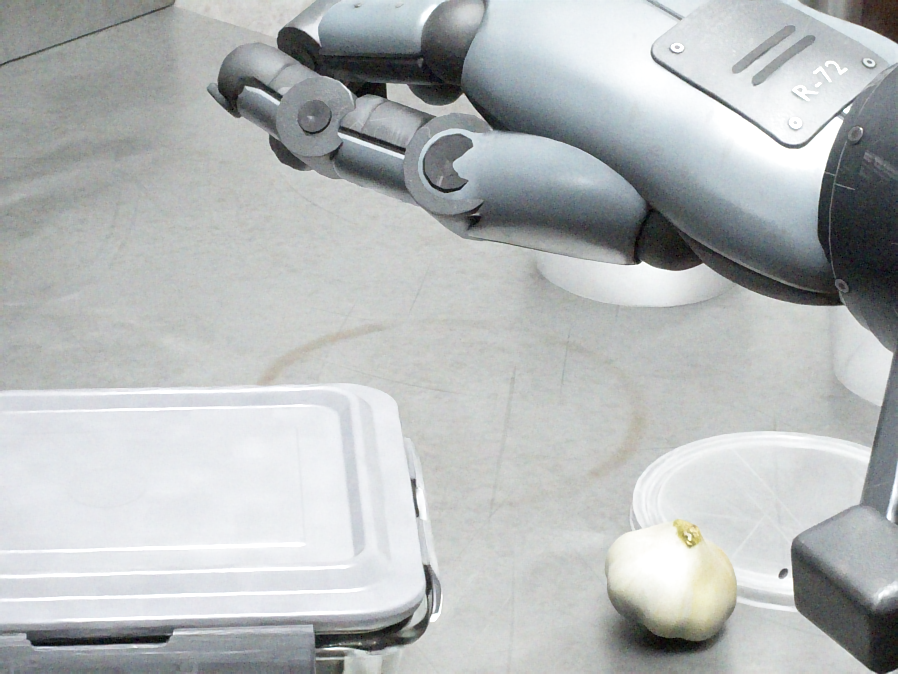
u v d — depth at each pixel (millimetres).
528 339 1097
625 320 1116
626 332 1105
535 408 1040
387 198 1230
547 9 521
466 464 997
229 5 1541
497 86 519
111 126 1305
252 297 1128
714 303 1134
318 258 1166
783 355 1089
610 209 511
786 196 494
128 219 1201
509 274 1156
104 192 1229
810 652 884
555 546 943
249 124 1312
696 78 506
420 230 1197
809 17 520
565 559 935
